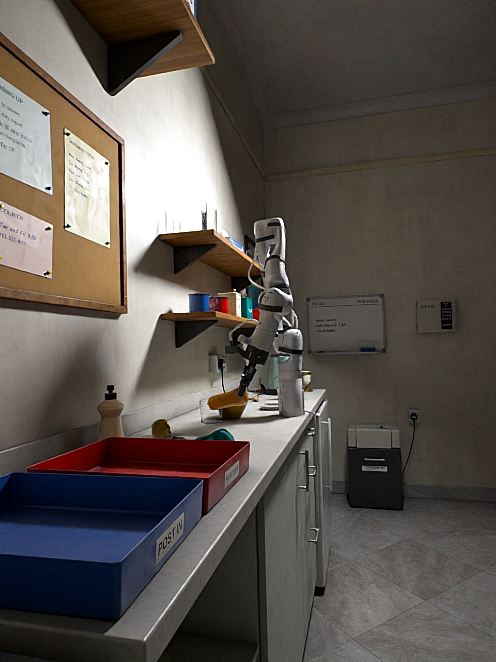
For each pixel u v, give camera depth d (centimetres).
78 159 114.4
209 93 227.3
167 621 44.3
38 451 96.9
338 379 343.3
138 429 140.7
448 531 267.2
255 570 97.9
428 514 294.4
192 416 170.3
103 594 42.7
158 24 124.2
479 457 318.1
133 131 146.9
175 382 174.0
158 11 119.4
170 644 98.0
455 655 161.5
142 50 129.4
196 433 136.1
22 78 96.0
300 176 352.7
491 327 318.0
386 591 204.3
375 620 183.1
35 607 44.3
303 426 153.2
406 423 330.6
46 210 102.2
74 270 111.6
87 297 116.7
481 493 316.0
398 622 181.4
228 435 113.3
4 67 91.1
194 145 203.3
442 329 318.2
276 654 106.9
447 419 323.8
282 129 358.1
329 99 333.2
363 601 196.8
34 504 74.0
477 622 180.1
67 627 42.1
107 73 132.3
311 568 181.1
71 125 112.3
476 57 288.2
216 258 199.8
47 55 106.3
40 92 101.5
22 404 94.9
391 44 273.6
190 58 139.1
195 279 199.2
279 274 144.4
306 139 353.2
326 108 343.8
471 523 278.0
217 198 235.0
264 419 159.0
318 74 302.0
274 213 358.3
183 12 120.0
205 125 219.5
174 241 166.2
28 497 74.4
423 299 329.5
